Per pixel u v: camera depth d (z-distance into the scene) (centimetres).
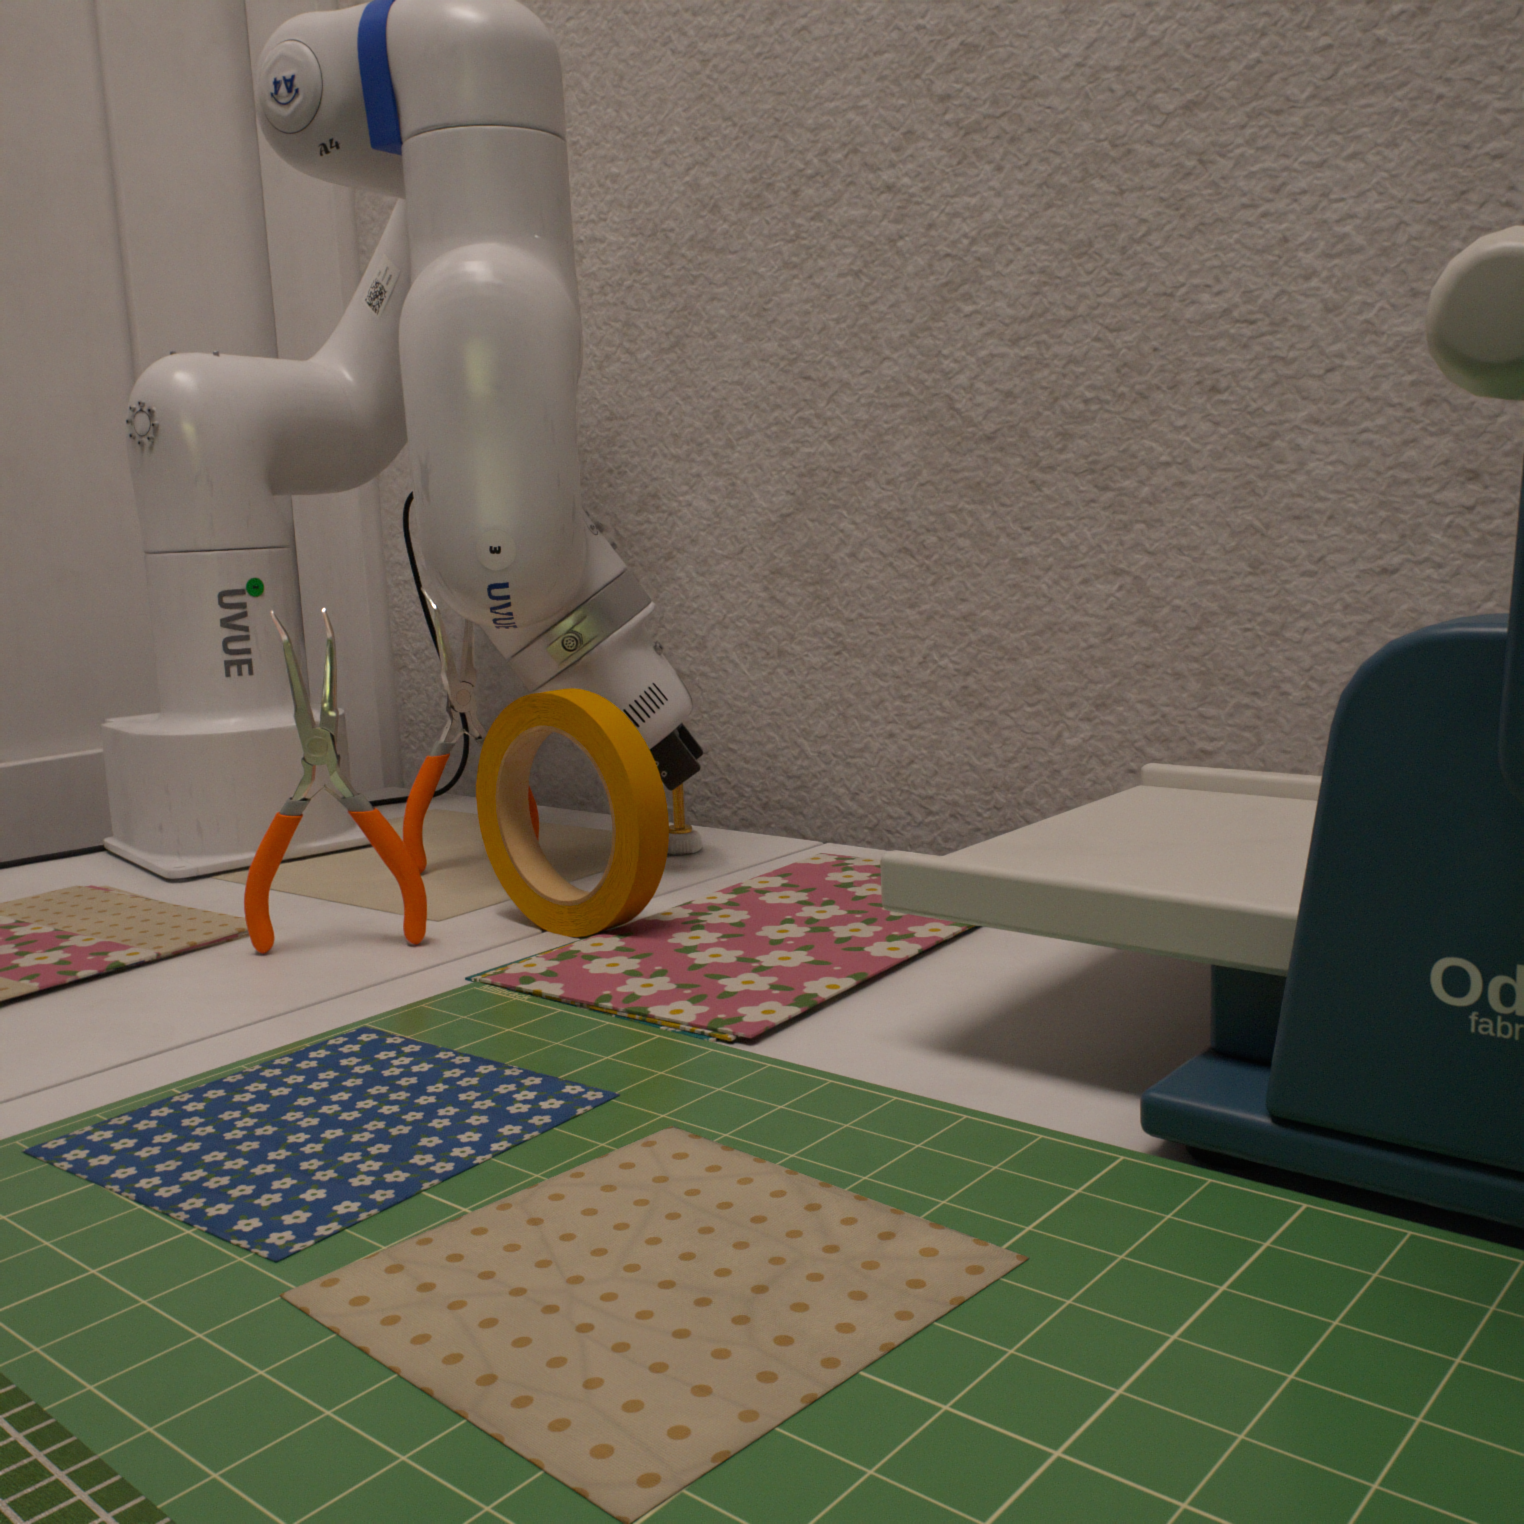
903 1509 27.3
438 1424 30.6
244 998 60.2
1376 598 67.6
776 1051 51.6
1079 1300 34.2
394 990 60.3
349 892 77.1
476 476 66.9
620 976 59.2
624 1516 27.4
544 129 70.6
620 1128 45.0
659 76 89.8
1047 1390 30.8
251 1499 28.4
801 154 84.1
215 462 82.2
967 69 76.7
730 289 88.8
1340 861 37.0
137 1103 48.8
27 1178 43.3
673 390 92.9
